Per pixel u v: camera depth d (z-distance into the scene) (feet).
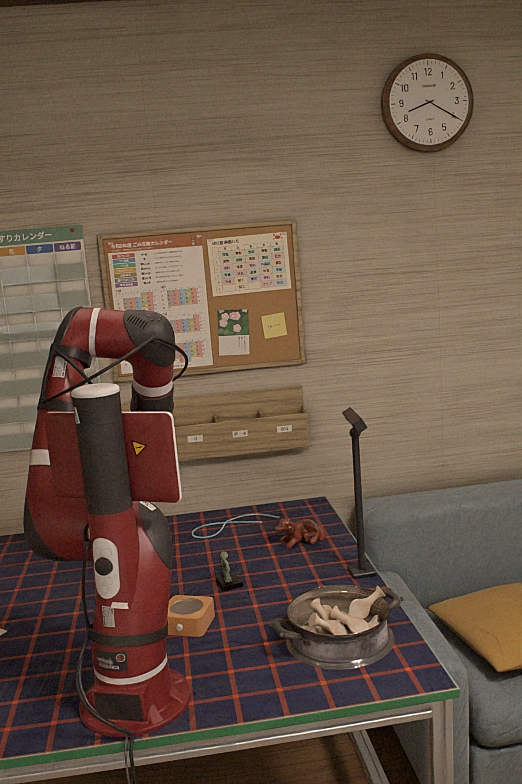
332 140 7.661
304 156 7.655
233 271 7.741
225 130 7.502
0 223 7.388
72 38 7.144
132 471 4.219
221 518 7.447
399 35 7.544
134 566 4.238
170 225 7.612
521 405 8.514
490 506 7.908
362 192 7.805
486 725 6.158
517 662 6.369
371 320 8.085
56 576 6.390
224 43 7.339
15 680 4.840
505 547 7.992
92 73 7.231
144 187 7.506
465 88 7.634
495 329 8.294
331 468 8.354
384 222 7.897
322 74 7.520
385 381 8.240
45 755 4.091
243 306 7.829
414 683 4.479
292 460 8.274
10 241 7.420
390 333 8.142
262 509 7.606
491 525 7.918
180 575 6.229
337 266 7.922
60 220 7.460
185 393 7.970
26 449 7.844
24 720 4.406
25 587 6.218
